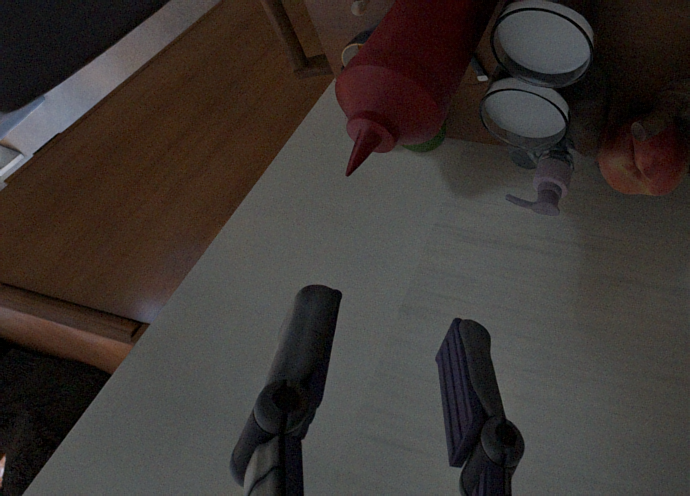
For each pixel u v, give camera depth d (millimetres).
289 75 1023
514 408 491
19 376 808
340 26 595
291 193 709
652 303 558
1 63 929
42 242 760
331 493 451
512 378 511
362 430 486
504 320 555
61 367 806
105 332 646
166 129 928
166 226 766
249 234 663
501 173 709
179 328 574
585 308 559
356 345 546
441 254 621
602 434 470
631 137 517
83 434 500
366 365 530
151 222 773
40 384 788
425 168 726
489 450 126
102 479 471
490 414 136
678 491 435
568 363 518
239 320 576
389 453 470
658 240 614
